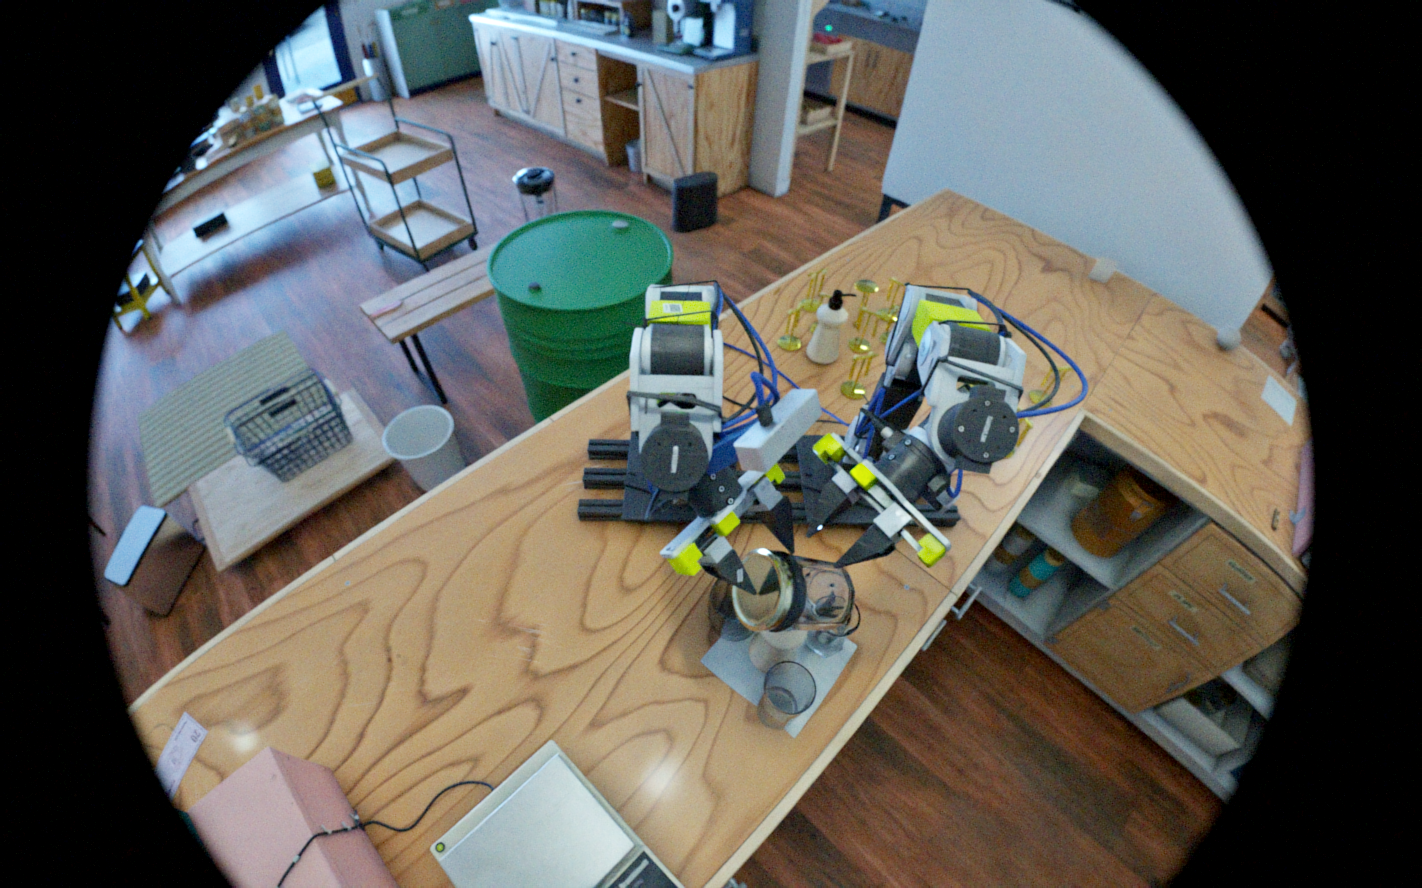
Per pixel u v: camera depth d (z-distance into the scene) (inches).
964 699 68.62
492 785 27.56
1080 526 56.39
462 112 189.97
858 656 32.48
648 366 18.87
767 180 147.02
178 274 126.39
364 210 142.41
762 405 15.77
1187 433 45.07
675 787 27.94
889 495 20.34
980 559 36.72
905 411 30.41
